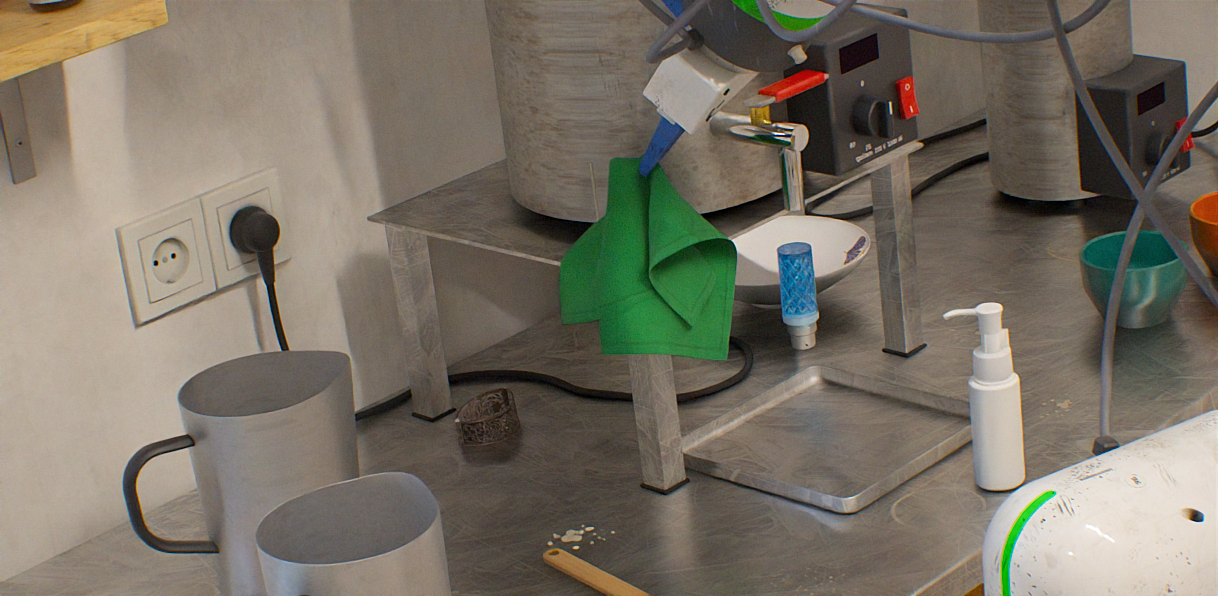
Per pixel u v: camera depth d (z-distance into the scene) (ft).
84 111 6.784
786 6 5.828
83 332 6.907
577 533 6.648
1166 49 9.107
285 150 7.301
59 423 6.900
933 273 8.044
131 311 7.008
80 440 6.960
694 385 7.456
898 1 9.168
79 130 6.783
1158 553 4.600
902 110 6.998
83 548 6.919
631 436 7.176
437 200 7.336
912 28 5.405
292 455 6.254
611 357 7.733
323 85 7.359
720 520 6.615
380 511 5.808
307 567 5.396
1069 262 7.986
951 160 9.036
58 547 6.965
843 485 6.699
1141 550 4.591
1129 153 8.182
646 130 6.736
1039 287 7.824
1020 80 8.308
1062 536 4.599
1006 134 8.433
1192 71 9.057
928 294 7.885
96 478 7.021
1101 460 4.785
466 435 7.245
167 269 7.065
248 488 6.269
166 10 6.284
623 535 6.604
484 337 7.993
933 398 7.065
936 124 9.451
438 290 7.820
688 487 6.823
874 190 7.321
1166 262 7.554
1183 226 8.153
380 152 7.558
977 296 7.819
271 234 7.152
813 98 6.843
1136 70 8.284
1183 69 8.320
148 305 7.007
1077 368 7.220
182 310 7.137
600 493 6.856
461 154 7.790
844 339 7.636
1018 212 8.461
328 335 7.538
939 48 9.386
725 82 6.063
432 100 7.668
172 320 7.118
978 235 8.307
